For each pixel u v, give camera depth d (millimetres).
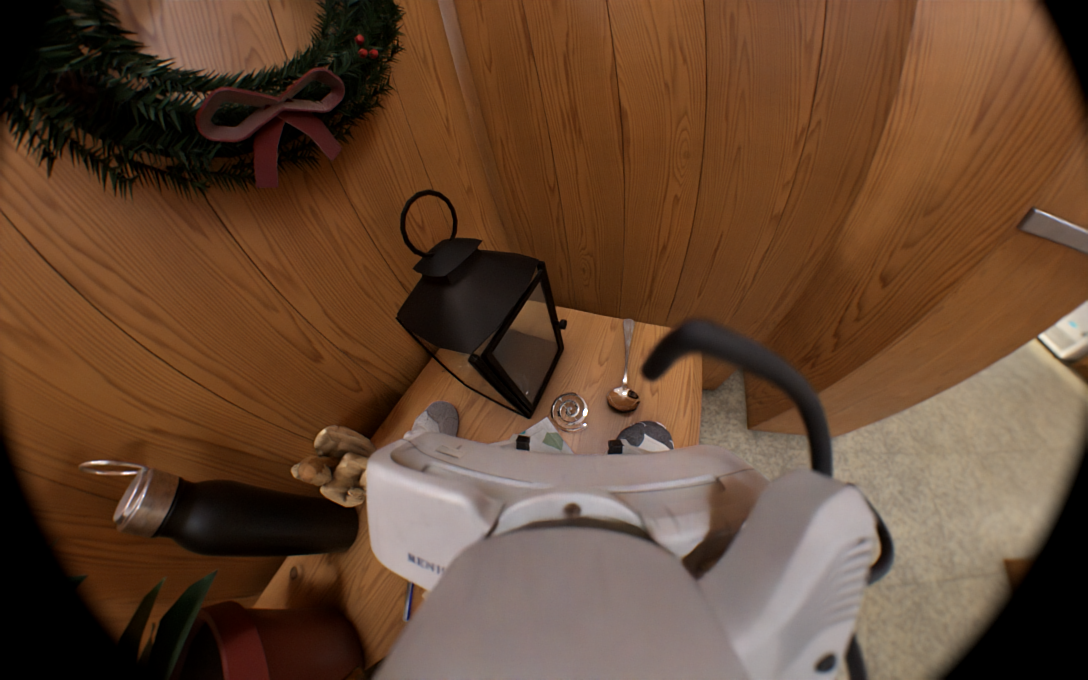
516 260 212
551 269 620
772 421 413
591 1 183
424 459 77
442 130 338
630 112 288
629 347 310
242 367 108
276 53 81
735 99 198
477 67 317
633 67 236
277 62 86
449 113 340
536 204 497
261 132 76
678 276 450
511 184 487
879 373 152
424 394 303
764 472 372
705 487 56
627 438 174
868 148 110
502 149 433
